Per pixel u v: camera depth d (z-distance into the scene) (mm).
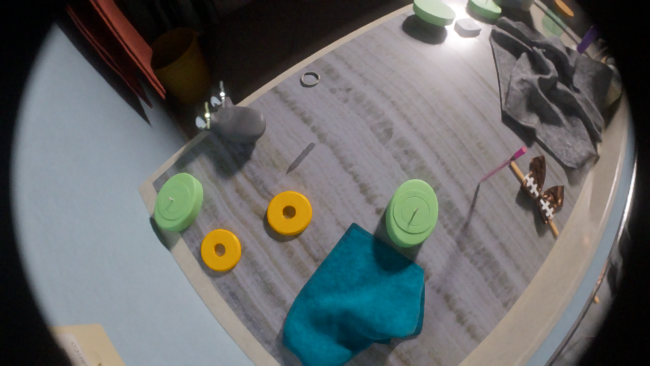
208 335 291
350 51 470
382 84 447
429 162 404
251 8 1695
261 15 1661
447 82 448
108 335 141
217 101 404
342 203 391
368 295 342
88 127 328
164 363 178
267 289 358
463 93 441
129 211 330
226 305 352
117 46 668
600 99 417
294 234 379
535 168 391
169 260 352
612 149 339
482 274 352
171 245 378
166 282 300
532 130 418
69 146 245
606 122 426
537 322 255
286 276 363
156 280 281
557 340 203
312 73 457
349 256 366
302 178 403
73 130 272
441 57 465
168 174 412
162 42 1227
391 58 464
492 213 378
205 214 391
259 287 359
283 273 365
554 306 247
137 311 203
